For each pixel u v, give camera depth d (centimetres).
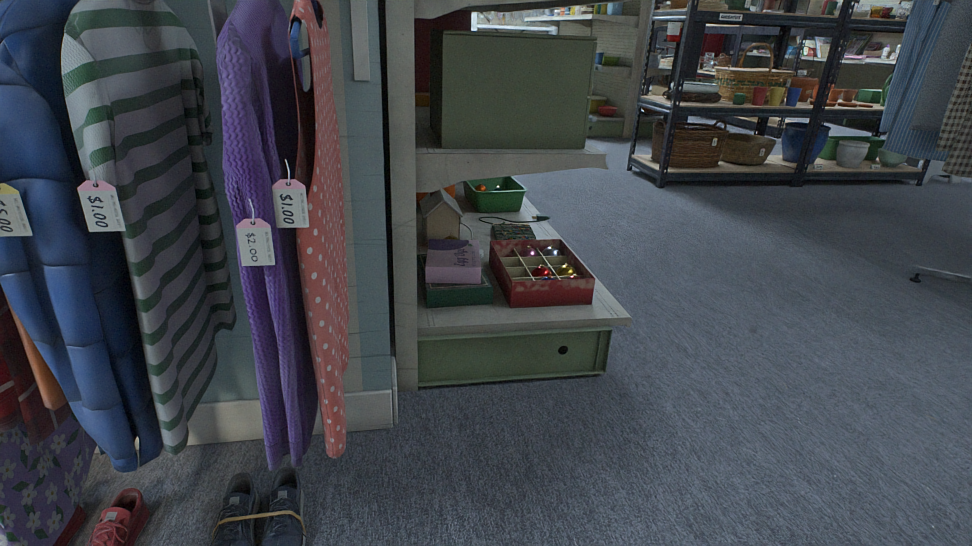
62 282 47.8
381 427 119.0
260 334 53.6
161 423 58.2
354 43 86.6
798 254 228.9
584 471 110.3
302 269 52.1
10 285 47.0
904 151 187.9
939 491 109.2
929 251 238.9
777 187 333.7
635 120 346.0
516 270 150.0
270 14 53.1
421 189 114.3
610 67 447.8
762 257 224.1
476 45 108.5
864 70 631.5
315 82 51.3
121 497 93.6
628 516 100.4
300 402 61.8
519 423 123.0
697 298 186.1
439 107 118.8
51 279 47.5
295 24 47.1
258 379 56.0
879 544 97.0
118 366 55.9
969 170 161.8
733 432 123.2
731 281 200.4
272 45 54.0
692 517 100.8
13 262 46.3
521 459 112.7
